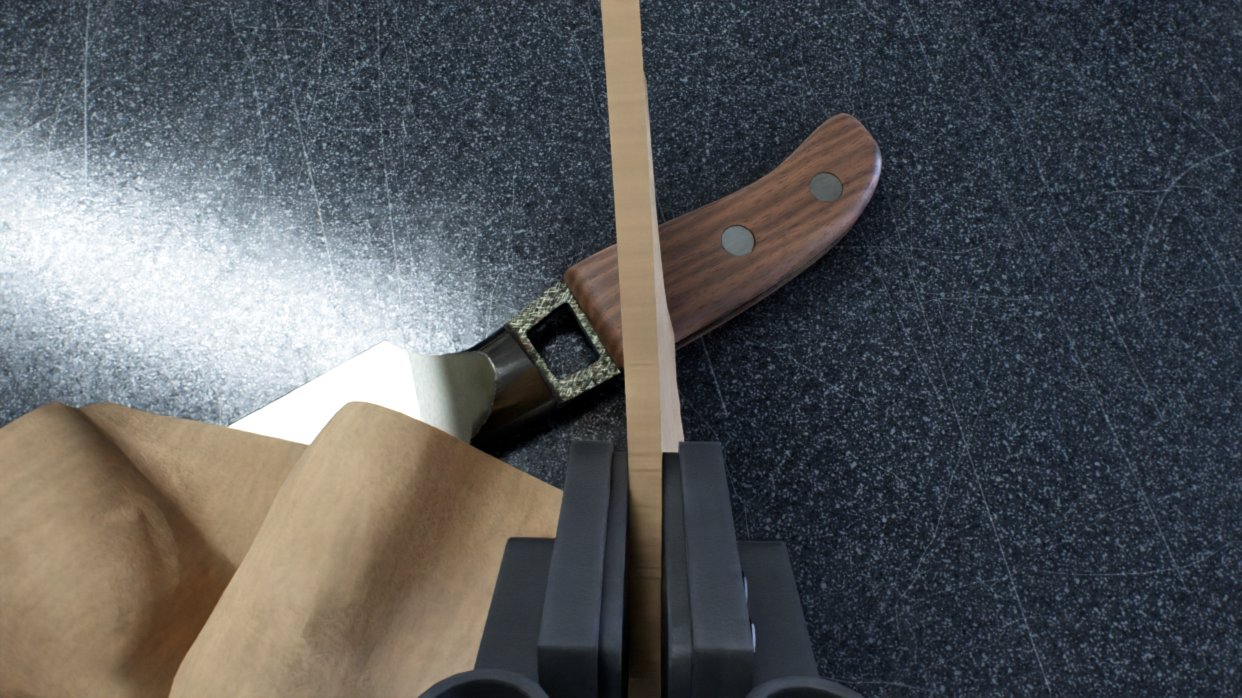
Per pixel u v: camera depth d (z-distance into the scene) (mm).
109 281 218
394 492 133
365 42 243
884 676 196
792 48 249
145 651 150
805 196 216
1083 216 236
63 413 158
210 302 218
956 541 207
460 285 222
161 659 154
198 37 242
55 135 230
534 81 242
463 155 234
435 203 229
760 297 218
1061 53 252
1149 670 199
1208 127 246
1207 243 235
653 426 99
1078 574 205
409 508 136
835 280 227
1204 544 209
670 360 194
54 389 209
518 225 228
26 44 239
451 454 140
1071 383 220
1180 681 199
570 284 209
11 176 226
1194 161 243
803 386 217
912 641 199
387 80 240
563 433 211
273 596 126
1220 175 242
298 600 126
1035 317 226
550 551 101
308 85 238
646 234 94
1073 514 210
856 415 215
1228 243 235
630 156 92
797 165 218
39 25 241
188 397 210
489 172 232
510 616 90
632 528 102
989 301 227
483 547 151
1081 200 237
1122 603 204
